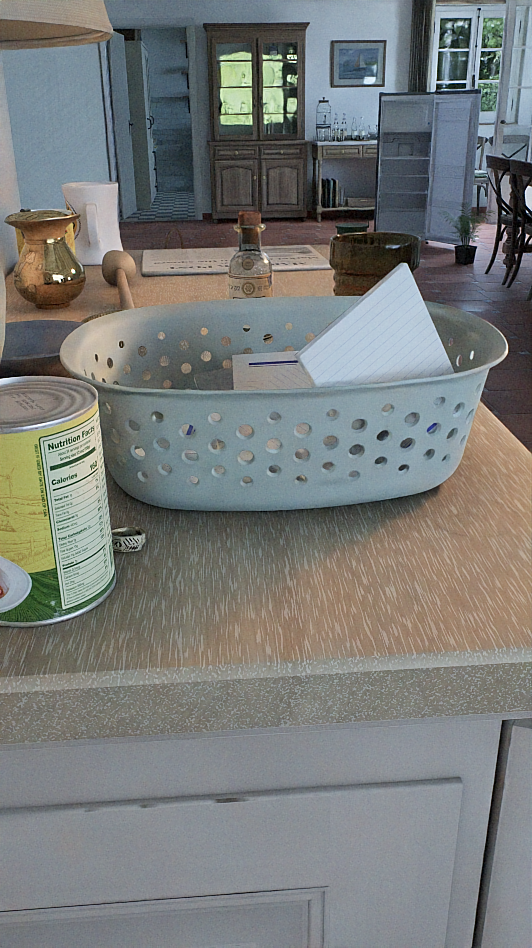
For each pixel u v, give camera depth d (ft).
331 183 30.392
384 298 1.435
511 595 1.341
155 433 1.495
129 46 32.921
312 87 30.391
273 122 30.703
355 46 29.924
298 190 30.515
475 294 18.784
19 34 1.808
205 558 1.465
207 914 1.491
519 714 1.306
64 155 9.397
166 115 41.769
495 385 12.696
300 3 29.245
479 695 1.225
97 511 1.288
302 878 1.463
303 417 1.463
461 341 1.823
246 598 1.344
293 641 1.234
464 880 1.521
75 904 1.446
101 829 1.378
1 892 1.420
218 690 1.184
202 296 3.504
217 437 1.484
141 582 1.393
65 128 9.282
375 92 30.624
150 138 36.699
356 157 29.922
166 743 1.334
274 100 30.398
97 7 1.425
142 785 1.367
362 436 1.508
